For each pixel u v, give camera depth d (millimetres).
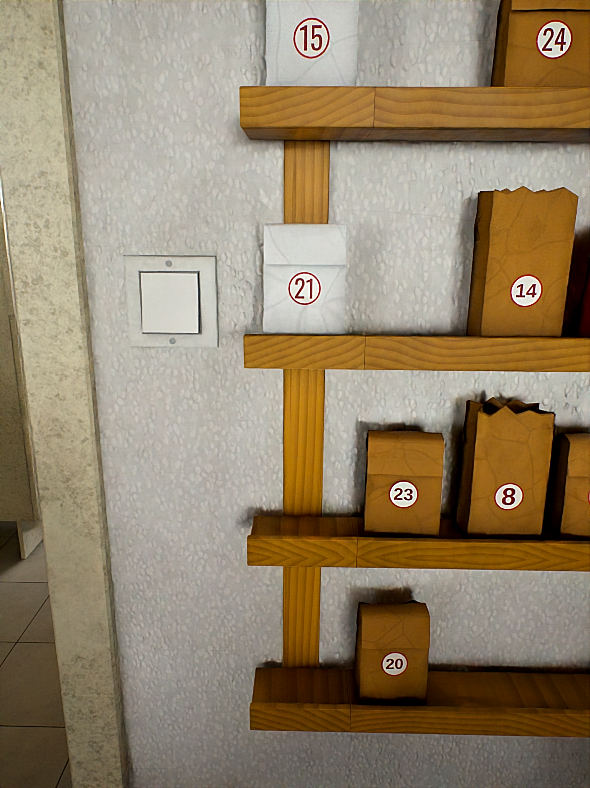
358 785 727
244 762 721
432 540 544
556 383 587
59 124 519
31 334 569
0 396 2016
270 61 458
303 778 726
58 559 634
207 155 537
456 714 592
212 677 689
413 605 611
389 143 531
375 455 550
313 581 639
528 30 450
